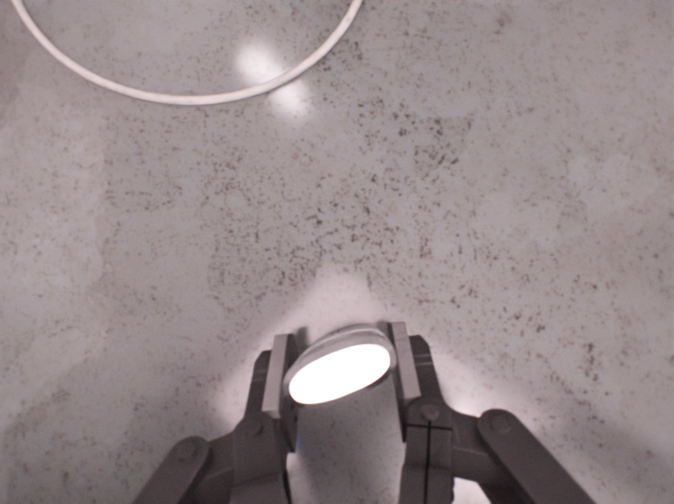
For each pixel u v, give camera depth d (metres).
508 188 0.206
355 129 0.212
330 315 0.201
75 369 0.201
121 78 0.219
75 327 0.203
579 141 0.208
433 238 0.204
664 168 0.206
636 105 0.210
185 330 0.202
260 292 0.203
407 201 0.207
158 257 0.207
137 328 0.203
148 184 0.211
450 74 0.214
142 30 0.222
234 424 0.196
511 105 0.212
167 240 0.207
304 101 0.215
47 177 0.213
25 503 0.194
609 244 0.202
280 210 0.208
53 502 0.194
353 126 0.212
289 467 0.193
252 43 0.219
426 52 0.216
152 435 0.196
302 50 0.218
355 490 0.191
